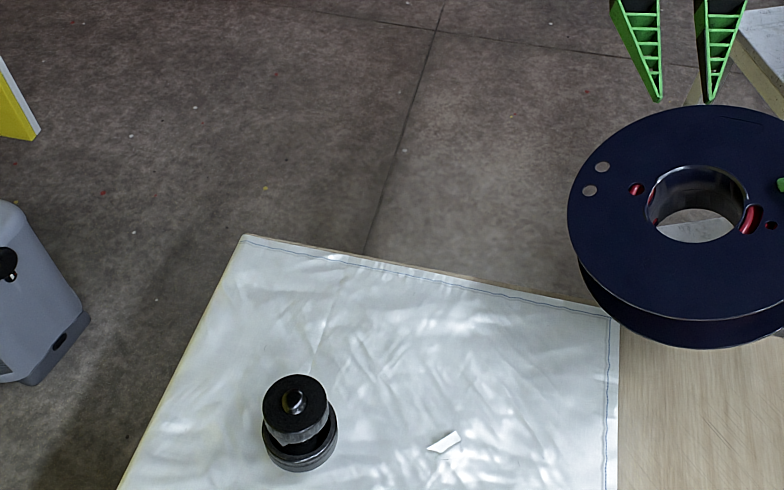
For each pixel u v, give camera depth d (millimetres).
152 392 1600
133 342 1680
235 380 639
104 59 2345
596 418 626
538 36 2501
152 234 1888
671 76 2372
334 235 1903
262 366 649
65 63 2324
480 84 2328
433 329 678
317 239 1892
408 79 2335
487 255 1873
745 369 663
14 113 1641
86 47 2381
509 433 614
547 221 1956
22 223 1420
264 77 2318
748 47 1159
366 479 586
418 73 2356
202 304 1751
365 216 1949
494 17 2568
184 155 2079
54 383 1610
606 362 662
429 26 2524
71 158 2056
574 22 2557
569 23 2553
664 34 2520
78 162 2047
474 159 2105
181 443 602
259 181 2022
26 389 1600
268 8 2562
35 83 2257
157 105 2213
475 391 638
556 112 2248
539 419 623
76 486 1468
